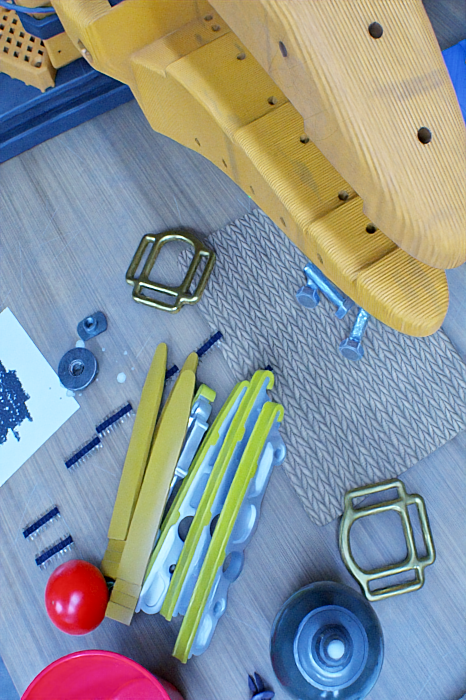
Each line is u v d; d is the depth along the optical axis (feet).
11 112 1.310
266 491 1.130
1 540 1.132
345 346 1.156
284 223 0.298
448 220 0.185
